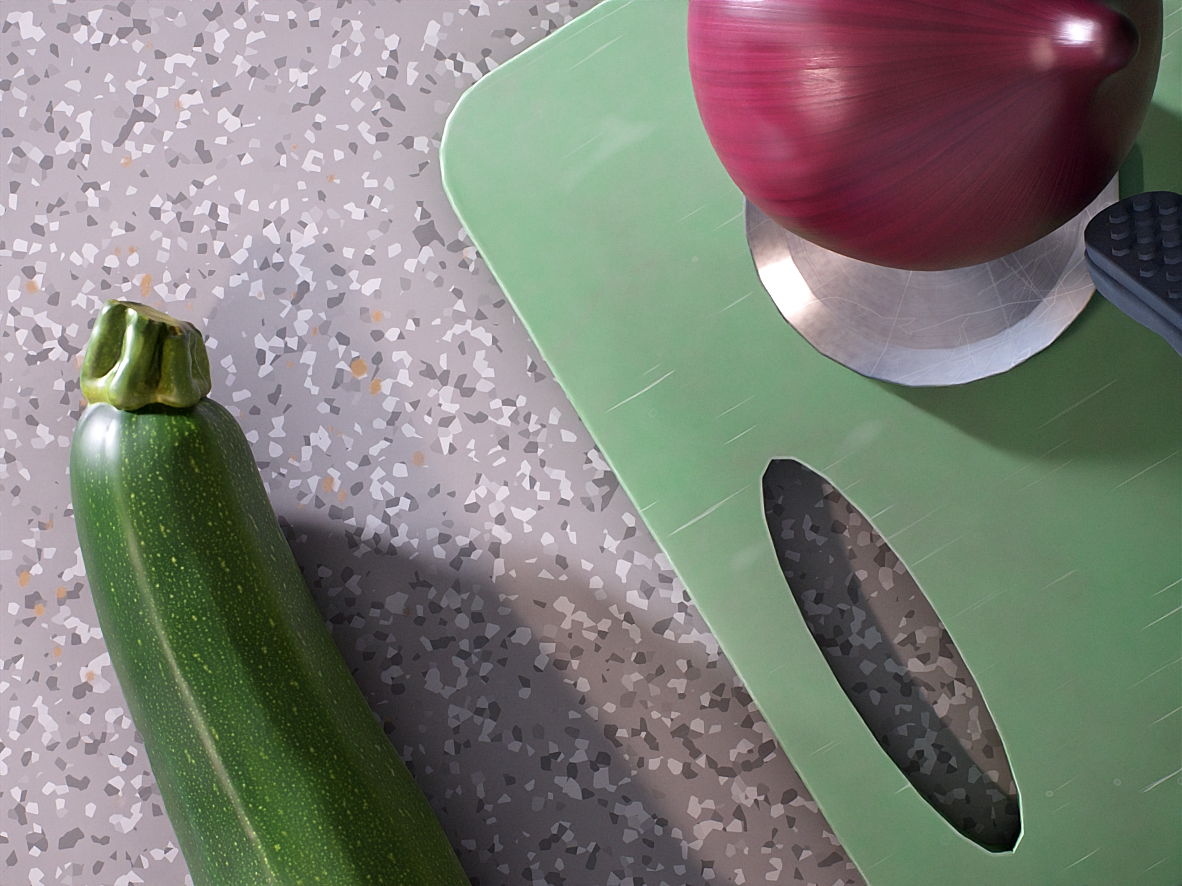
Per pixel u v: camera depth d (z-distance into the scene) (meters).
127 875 0.561
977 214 0.430
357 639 0.558
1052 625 0.537
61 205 0.561
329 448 0.558
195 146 0.559
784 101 0.424
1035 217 0.436
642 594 0.553
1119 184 0.535
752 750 0.552
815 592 0.551
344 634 0.558
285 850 0.515
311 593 0.558
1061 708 0.537
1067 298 0.530
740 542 0.541
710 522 0.541
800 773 0.541
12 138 0.562
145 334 0.528
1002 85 0.414
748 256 0.540
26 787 0.563
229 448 0.532
